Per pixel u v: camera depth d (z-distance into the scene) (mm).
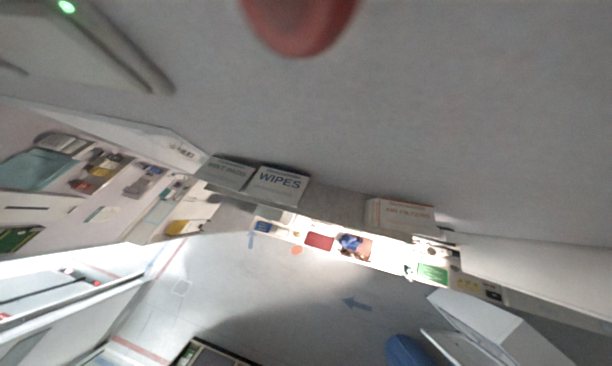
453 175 276
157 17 140
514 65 108
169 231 1801
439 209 515
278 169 459
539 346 1121
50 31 147
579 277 460
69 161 797
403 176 335
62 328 1249
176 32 149
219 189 576
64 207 923
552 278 504
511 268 601
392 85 145
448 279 1189
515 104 133
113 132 893
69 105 459
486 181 267
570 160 176
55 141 782
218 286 1901
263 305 1798
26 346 1074
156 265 2031
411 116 174
